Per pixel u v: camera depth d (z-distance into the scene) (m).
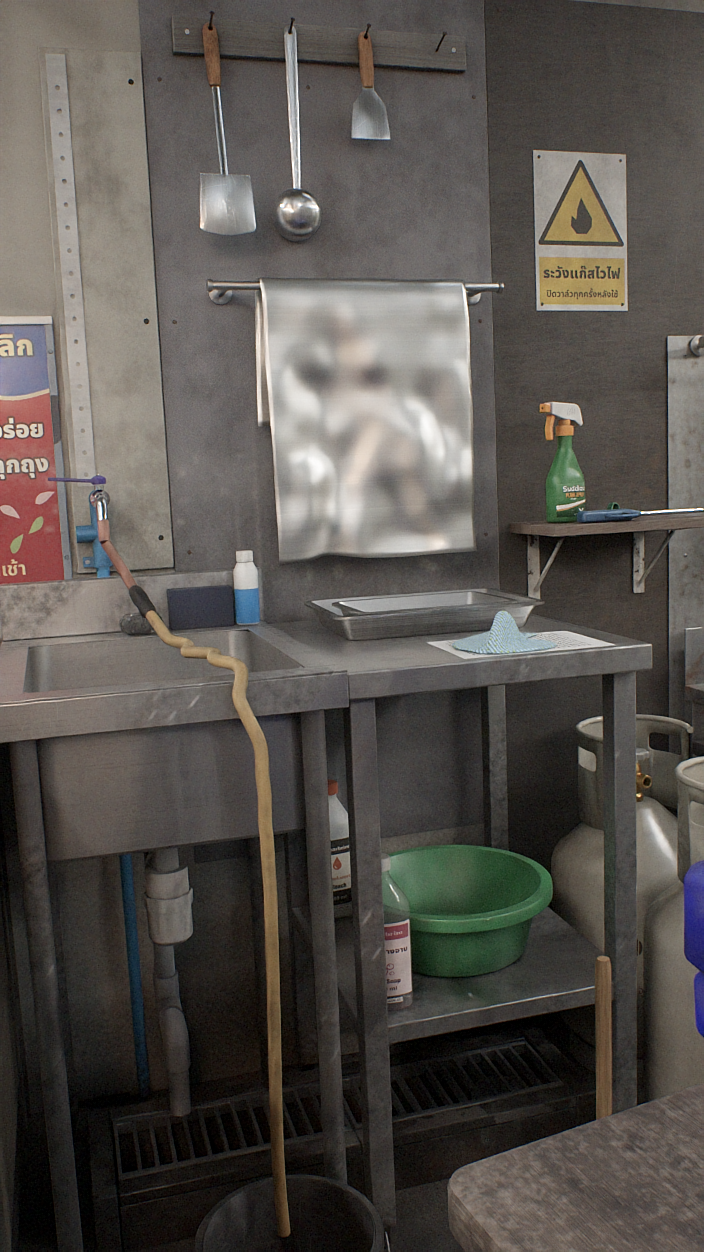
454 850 1.928
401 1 1.900
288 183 1.885
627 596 2.179
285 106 1.867
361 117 1.860
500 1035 1.993
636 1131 0.466
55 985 1.337
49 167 1.766
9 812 1.891
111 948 1.973
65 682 1.724
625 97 2.043
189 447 1.895
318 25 1.865
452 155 1.961
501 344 2.036
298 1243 1.424
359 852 1.492
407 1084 1.904
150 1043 2.017
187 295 1.861
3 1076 1.605
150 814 1.354
